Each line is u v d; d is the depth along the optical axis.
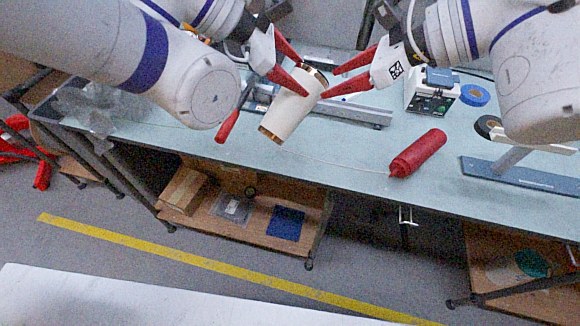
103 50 0.215
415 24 0.839
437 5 0.354
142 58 0.243
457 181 0.637
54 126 0.955
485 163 0.658
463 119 0.764
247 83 0.771
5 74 0.958
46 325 0.472
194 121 0.305
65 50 0.198
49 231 1.454
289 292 1.301
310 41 0.975
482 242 1.227
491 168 0.647
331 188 0.632
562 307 1.074
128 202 1.569
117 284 0.514
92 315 0.482
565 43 0.247
